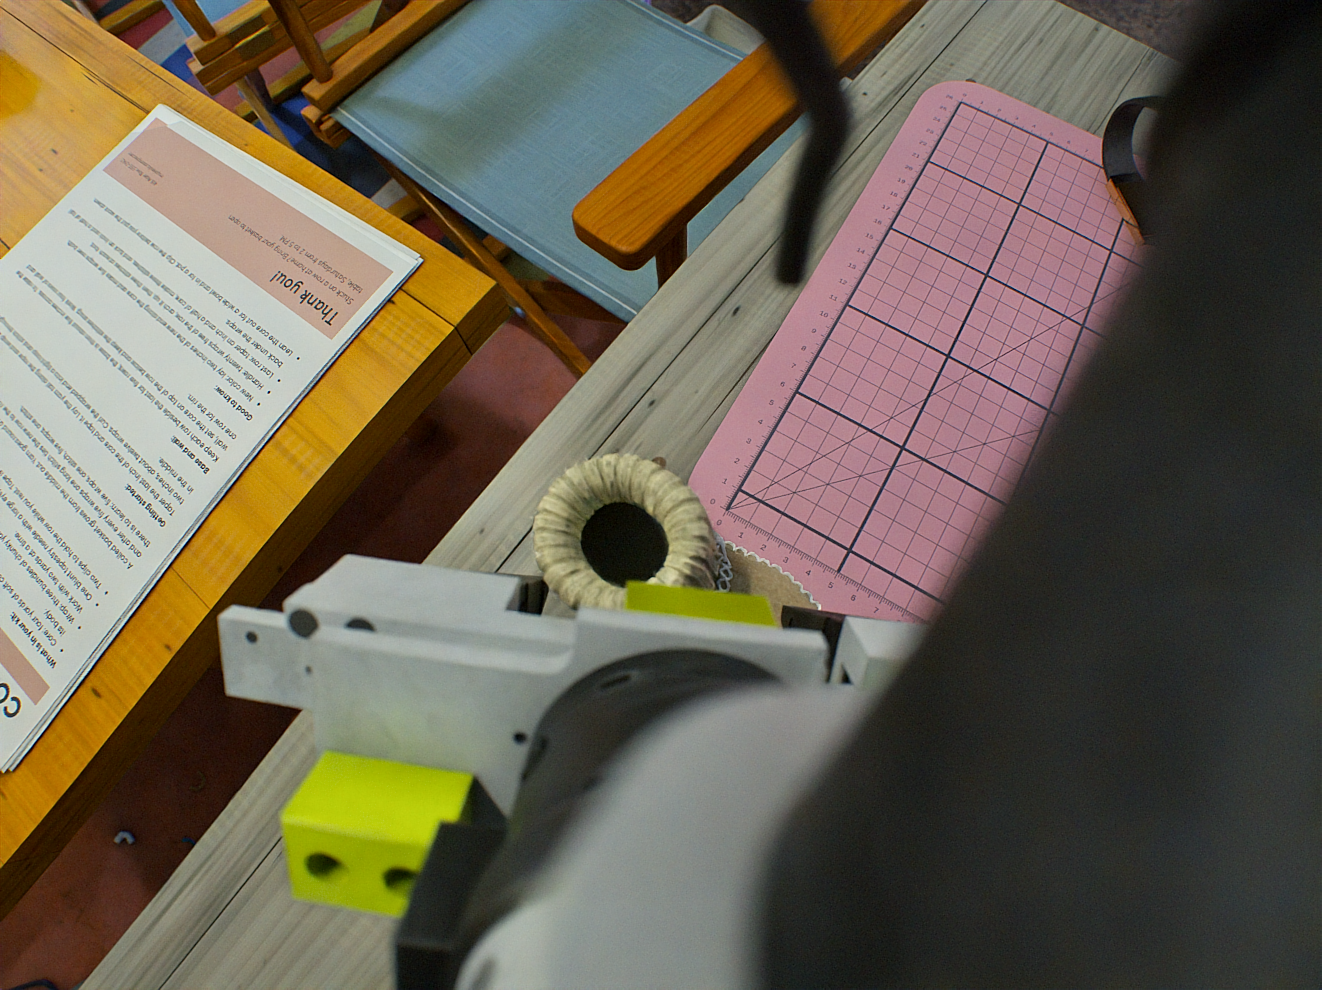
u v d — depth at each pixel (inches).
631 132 28.65
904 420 11.10
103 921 36.04
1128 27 50.89
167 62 56.01
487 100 29.54
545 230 27.32
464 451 43.04
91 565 10.41
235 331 11.48
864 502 10.76
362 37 53.42
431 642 4.92
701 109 17.76
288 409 11.01
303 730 10.37
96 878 36.75
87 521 10.64
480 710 4.83
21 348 11.76
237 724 39.02
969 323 11.53
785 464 11.01
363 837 4.23
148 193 12.62
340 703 4.84
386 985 9.24
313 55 26.96
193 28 29.26
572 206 27.60
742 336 11.82
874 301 11.74
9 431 11.25
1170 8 51.33
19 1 14.93
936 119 12.86
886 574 10.43
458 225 32.87
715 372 11.65
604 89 29.55
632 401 11.59
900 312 11.66
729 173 17.55
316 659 4.74
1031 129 12.71
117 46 14.19
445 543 11.09
